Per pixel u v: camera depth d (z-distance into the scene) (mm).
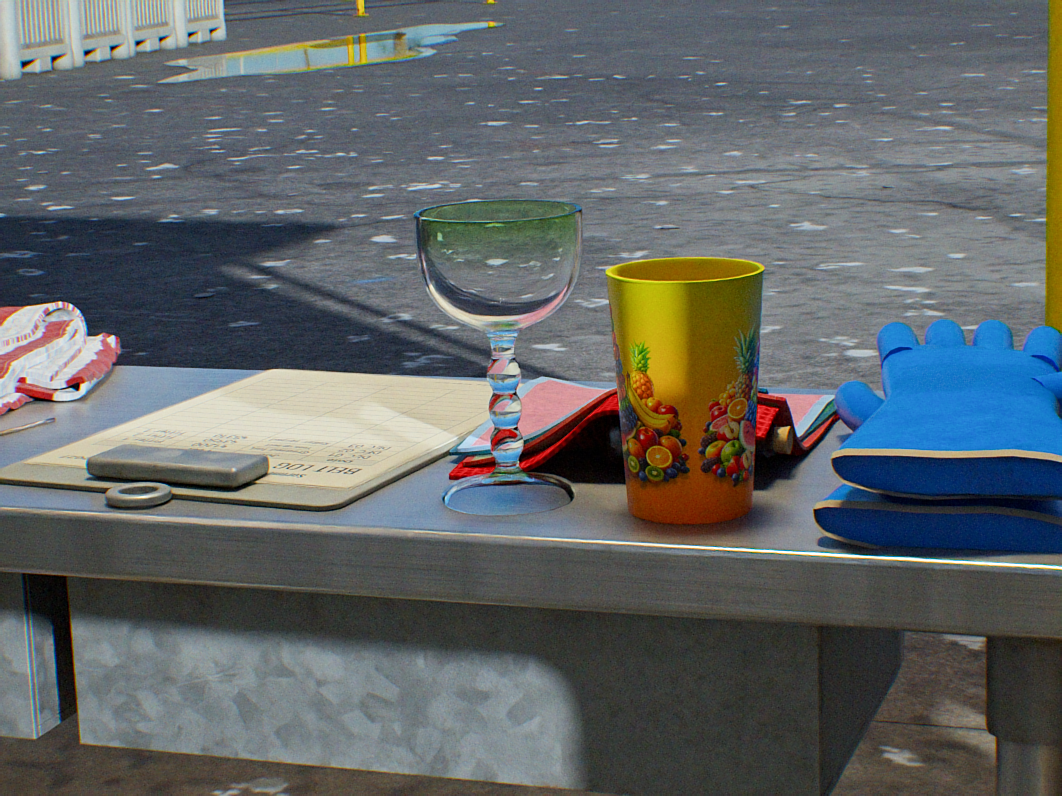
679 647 1262
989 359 1293
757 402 1284
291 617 1336
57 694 1434
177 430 1422
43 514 1266
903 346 1331
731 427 1180
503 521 1206
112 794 3251
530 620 1288
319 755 1349
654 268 1228
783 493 1242
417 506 1243
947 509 1123
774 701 1251
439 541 1191
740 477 1192
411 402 1477
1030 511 1126
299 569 1221
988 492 1117
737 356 1172
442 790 3222
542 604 1181
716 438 1177
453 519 1214
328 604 1327
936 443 1134
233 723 1363
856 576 1123
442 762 1324
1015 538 1117
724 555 1143
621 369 1189
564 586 1174
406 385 1530
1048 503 1144
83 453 1370
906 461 1124
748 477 1199
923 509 1124
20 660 1403
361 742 1338
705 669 1260
